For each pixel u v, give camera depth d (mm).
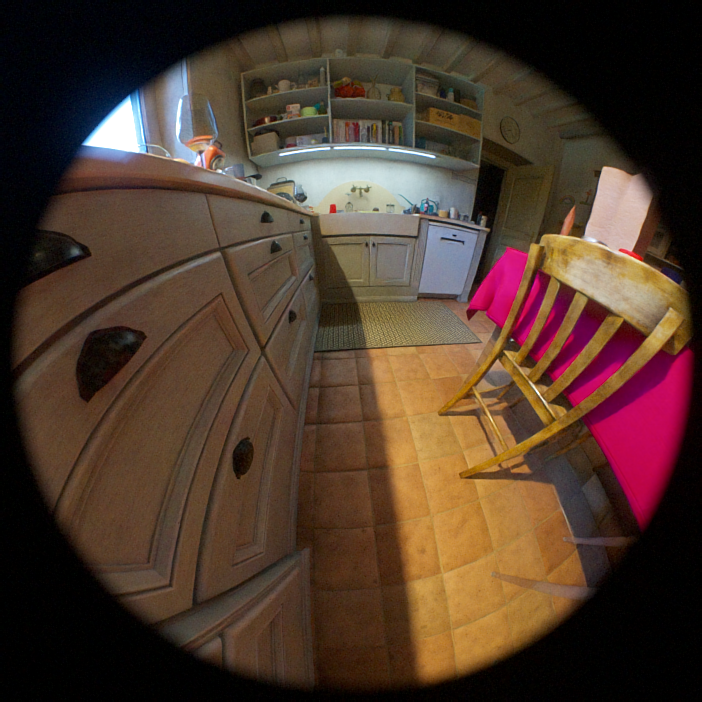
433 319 1427
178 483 122
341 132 800
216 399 230
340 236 1275
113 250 61
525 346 340
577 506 247
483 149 994
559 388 236
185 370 181
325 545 376
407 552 345
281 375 526
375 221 1159
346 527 426
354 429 725
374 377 954
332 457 630
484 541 314
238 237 284
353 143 842
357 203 1453
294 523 412
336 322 1408
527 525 298
